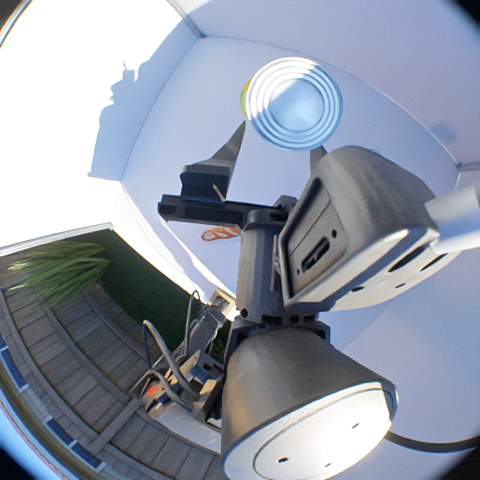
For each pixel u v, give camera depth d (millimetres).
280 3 189
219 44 444
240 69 456
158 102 561
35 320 1055
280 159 495
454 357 126
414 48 110
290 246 55
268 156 503
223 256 606
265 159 507
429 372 167
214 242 605
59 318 1343
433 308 272
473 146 172
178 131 563
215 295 631
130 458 495
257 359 58
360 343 482
